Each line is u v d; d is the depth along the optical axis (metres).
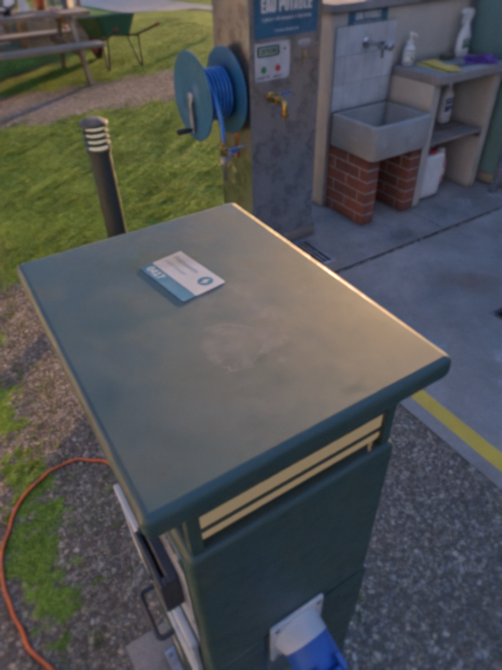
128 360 0.440
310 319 0.478
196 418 0.387
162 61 7.235
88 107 5.511
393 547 1.585
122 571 1.550
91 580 1.531
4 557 1.595
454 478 1.773
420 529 1.629
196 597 0.471
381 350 0.441
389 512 1.679
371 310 0.486
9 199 3.699
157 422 0.385
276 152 2.690
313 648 0.612
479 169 3.582
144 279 0.540
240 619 0.548
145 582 1.522
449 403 2.038
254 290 0.518
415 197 3.374
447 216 3.292
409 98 3.105
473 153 3.488
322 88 3.026
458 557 1.555
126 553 1.594
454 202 3.448
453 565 1.537
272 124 2.584
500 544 1.583
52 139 4.715
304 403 0.396
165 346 0.453
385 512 1.679
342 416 0.387
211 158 4.191
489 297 2.589
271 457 0.360
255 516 0.458
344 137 3.044
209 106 2.341
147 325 0.478
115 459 0.360
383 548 1.584
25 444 1.941
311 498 0.480
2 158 4.362
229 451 0.362
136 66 7.028
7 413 2.068
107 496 1.755
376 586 1.495
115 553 1.595
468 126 3.400
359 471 0.506
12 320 2.557
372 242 3.057
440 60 3.194
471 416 1.982
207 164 4.124
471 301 2.567
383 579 1.510
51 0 9.418
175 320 0.483
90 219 3.411
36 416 2.051
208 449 0.364
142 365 0.435
